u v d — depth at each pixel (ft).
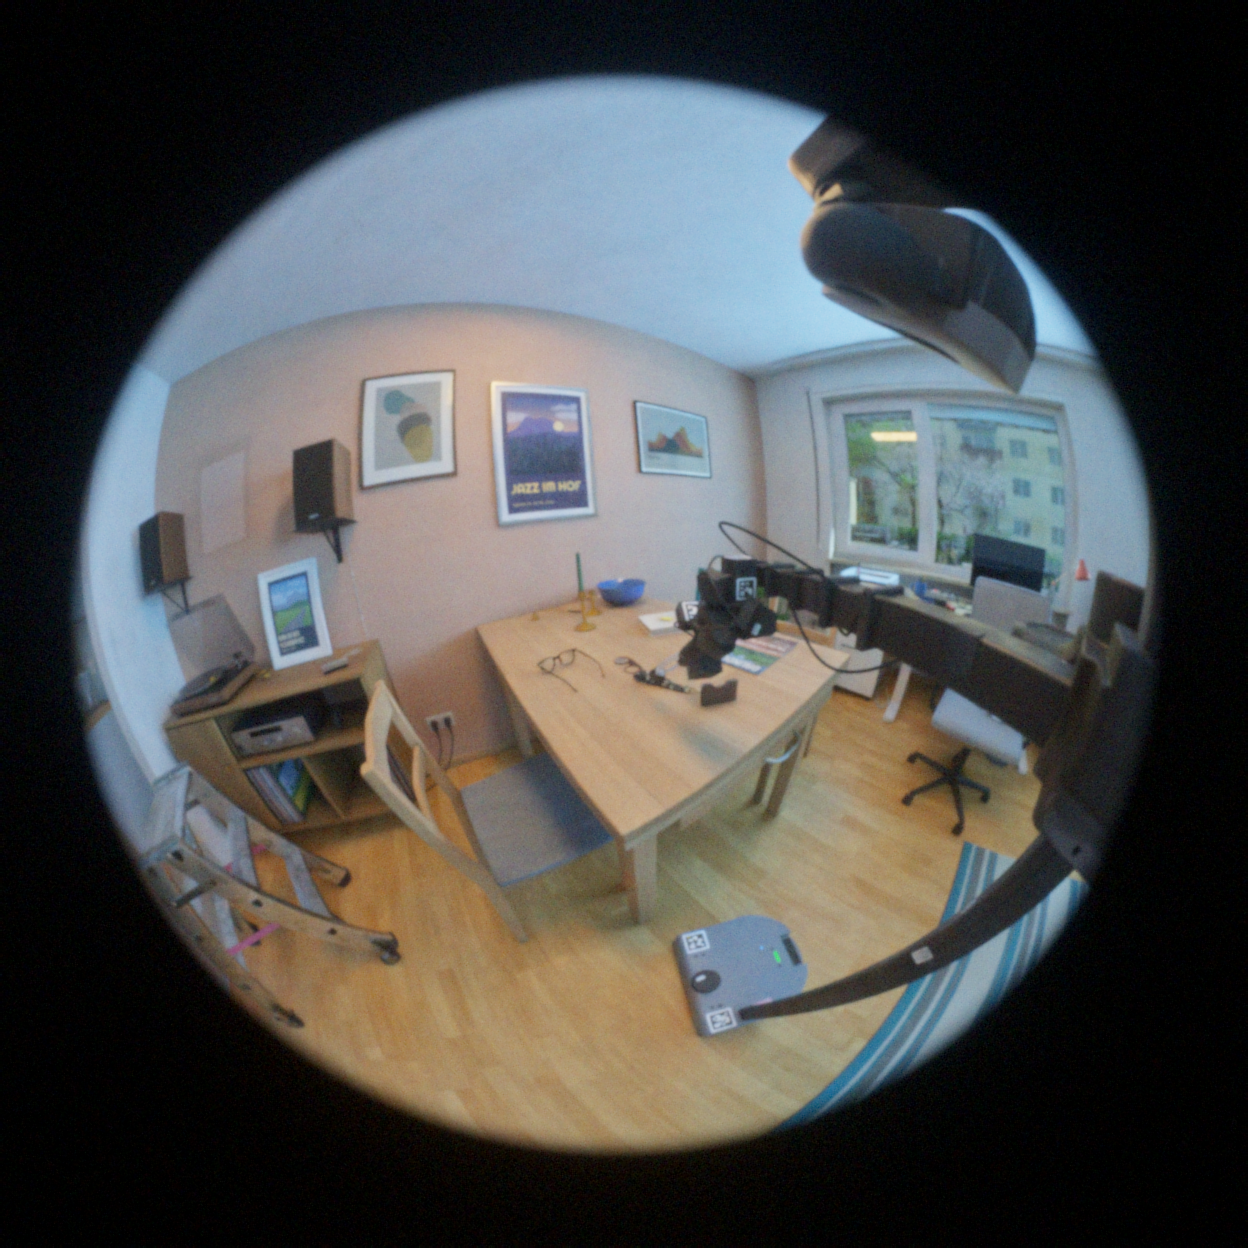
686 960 1.467
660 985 1.453
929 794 2.632
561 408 4.413
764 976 1.135
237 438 1.622
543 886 2.675
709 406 6.126
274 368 1.596
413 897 2.187
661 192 1.150
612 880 2.772
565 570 5.187
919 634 0.540
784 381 6.145
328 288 1.236
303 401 2.177
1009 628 2.023
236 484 1.854
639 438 5.292
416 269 1.798
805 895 2.102
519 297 3.202
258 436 1.878
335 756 3.085
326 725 2.808
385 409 2.973
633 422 5.214
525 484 4.451
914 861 1.829
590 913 2.343
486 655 4.732
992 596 2.285
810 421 6.046
